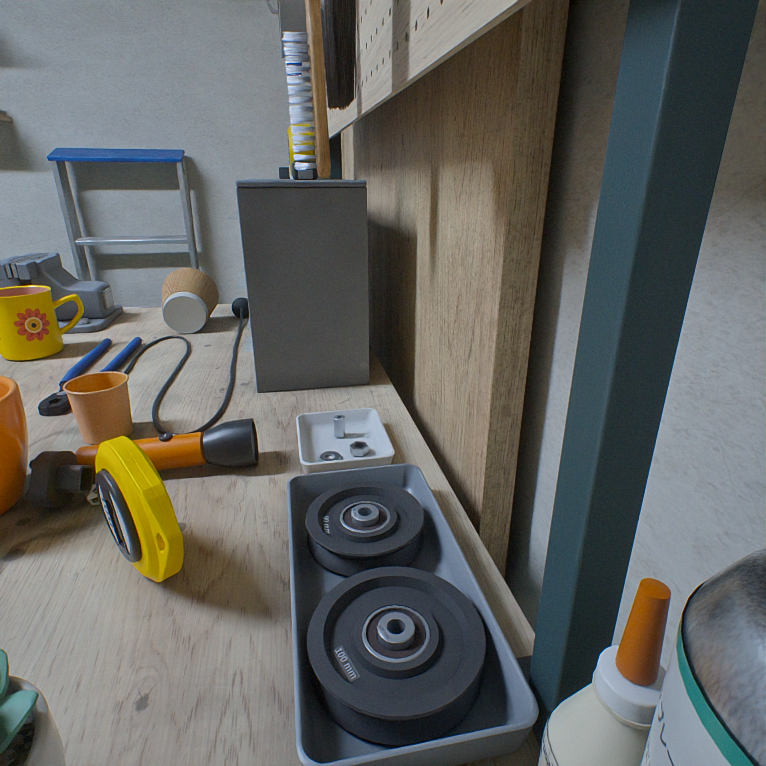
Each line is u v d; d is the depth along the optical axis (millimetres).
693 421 281
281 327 638
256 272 608
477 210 433
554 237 408
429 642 280
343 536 366
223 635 313
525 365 430
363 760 221
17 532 406
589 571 212
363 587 319
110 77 1948
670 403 297
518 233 387
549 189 410
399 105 666
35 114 1945
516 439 457
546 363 435
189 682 285
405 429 567
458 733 255
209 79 2010
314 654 271
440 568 360
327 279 627
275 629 317
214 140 2089
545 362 437
